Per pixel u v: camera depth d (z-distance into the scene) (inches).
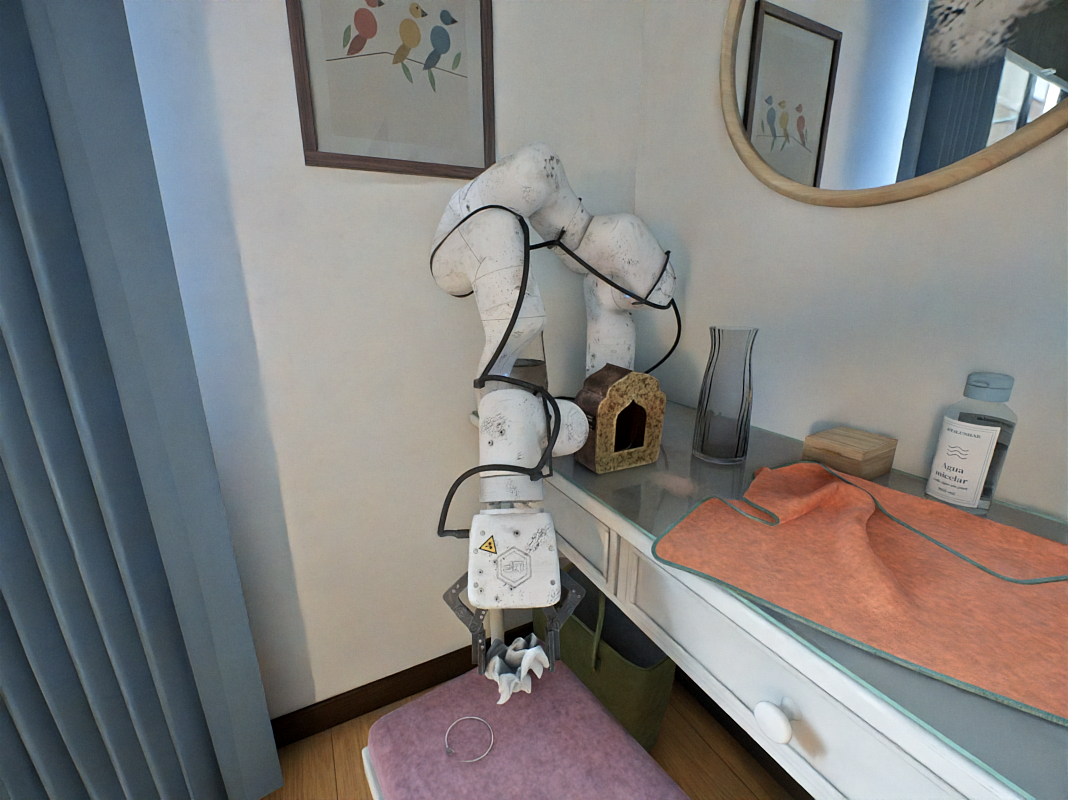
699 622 18.18
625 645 41.64
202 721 30.64
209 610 29.38
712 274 35.90
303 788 36.05
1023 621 13.83
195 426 26.61
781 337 31.43
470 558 18.92
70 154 21.48
